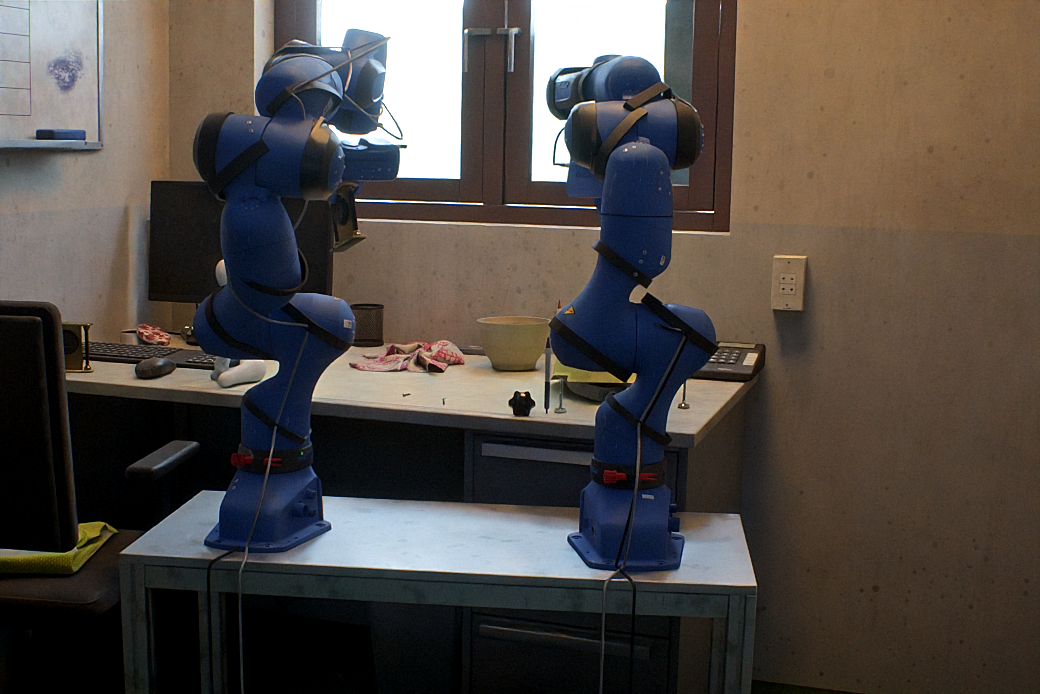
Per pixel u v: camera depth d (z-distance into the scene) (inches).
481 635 96.31
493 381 106.88
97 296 122.55
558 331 79.06
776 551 118.19
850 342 113.49
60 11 113.35
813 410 115.35
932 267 110.39
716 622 89.33
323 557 78.29
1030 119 106.15
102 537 97.18
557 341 79.43
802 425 115.85
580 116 80.32
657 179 77.56
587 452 91.75
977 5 106.17
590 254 119.80
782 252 114.27
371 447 126.97
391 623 107.75
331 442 128.28
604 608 74.31
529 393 93.47
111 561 94.23
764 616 119.39
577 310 79.17
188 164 131.70
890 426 113.40
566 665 95.97
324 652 125.38
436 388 103.24
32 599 86.76
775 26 111.68
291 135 72.54
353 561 77.66
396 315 126.76
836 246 112.72
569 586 75.61
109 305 124.45
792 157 112.83
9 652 113.34
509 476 95.27
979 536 112.24
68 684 115.70
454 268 124.18
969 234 109.04
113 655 113.67
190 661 120.63
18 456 82.26
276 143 72.24
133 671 79.14
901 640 115.67
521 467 94.88
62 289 117.50
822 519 116.44
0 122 107.23
